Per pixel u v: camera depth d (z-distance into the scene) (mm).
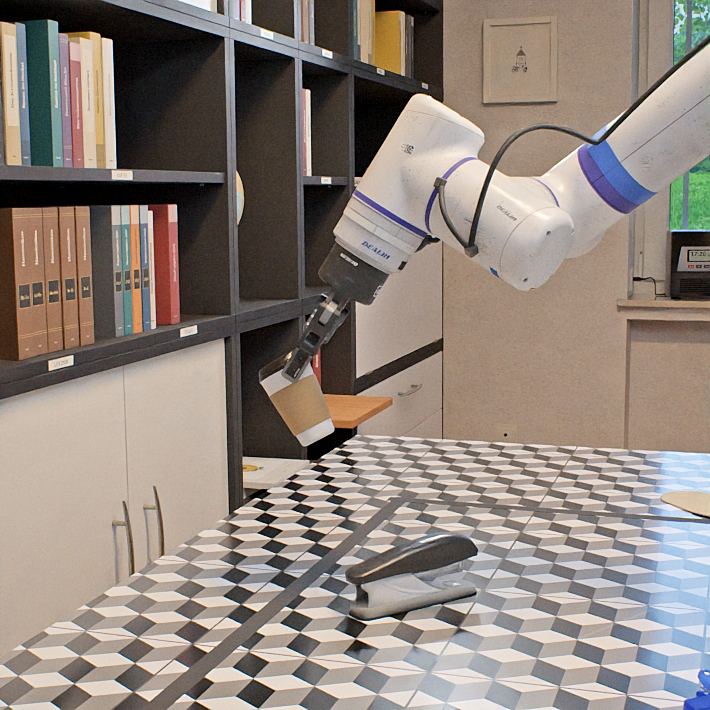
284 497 1886
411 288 3365
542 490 1914
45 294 1667
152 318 1974
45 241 1659
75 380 1712
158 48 2167
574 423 4206
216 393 2174
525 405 4254
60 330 1704
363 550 1600
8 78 1560
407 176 1340
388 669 1196
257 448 2598
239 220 2403
